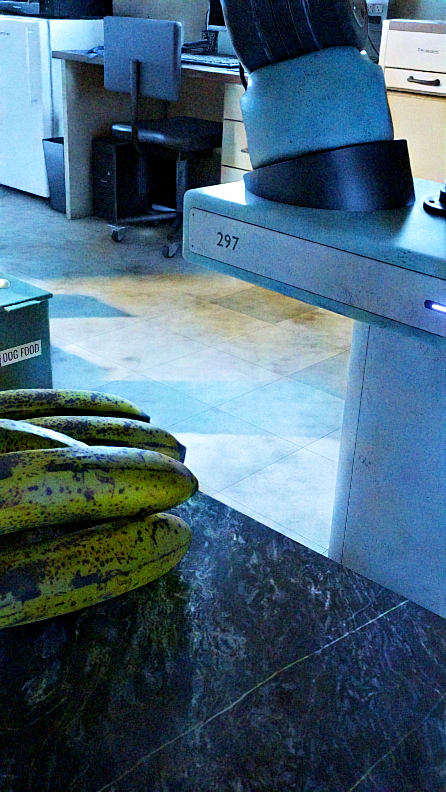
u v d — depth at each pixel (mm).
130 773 336
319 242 816
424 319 753
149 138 3499
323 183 870
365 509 959
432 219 856
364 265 783
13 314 2114
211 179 4307
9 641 400
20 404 548
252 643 405
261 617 422
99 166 4012
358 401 931
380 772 341
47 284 3219
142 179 4075
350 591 444
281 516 1873
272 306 3101
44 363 2235
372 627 419
